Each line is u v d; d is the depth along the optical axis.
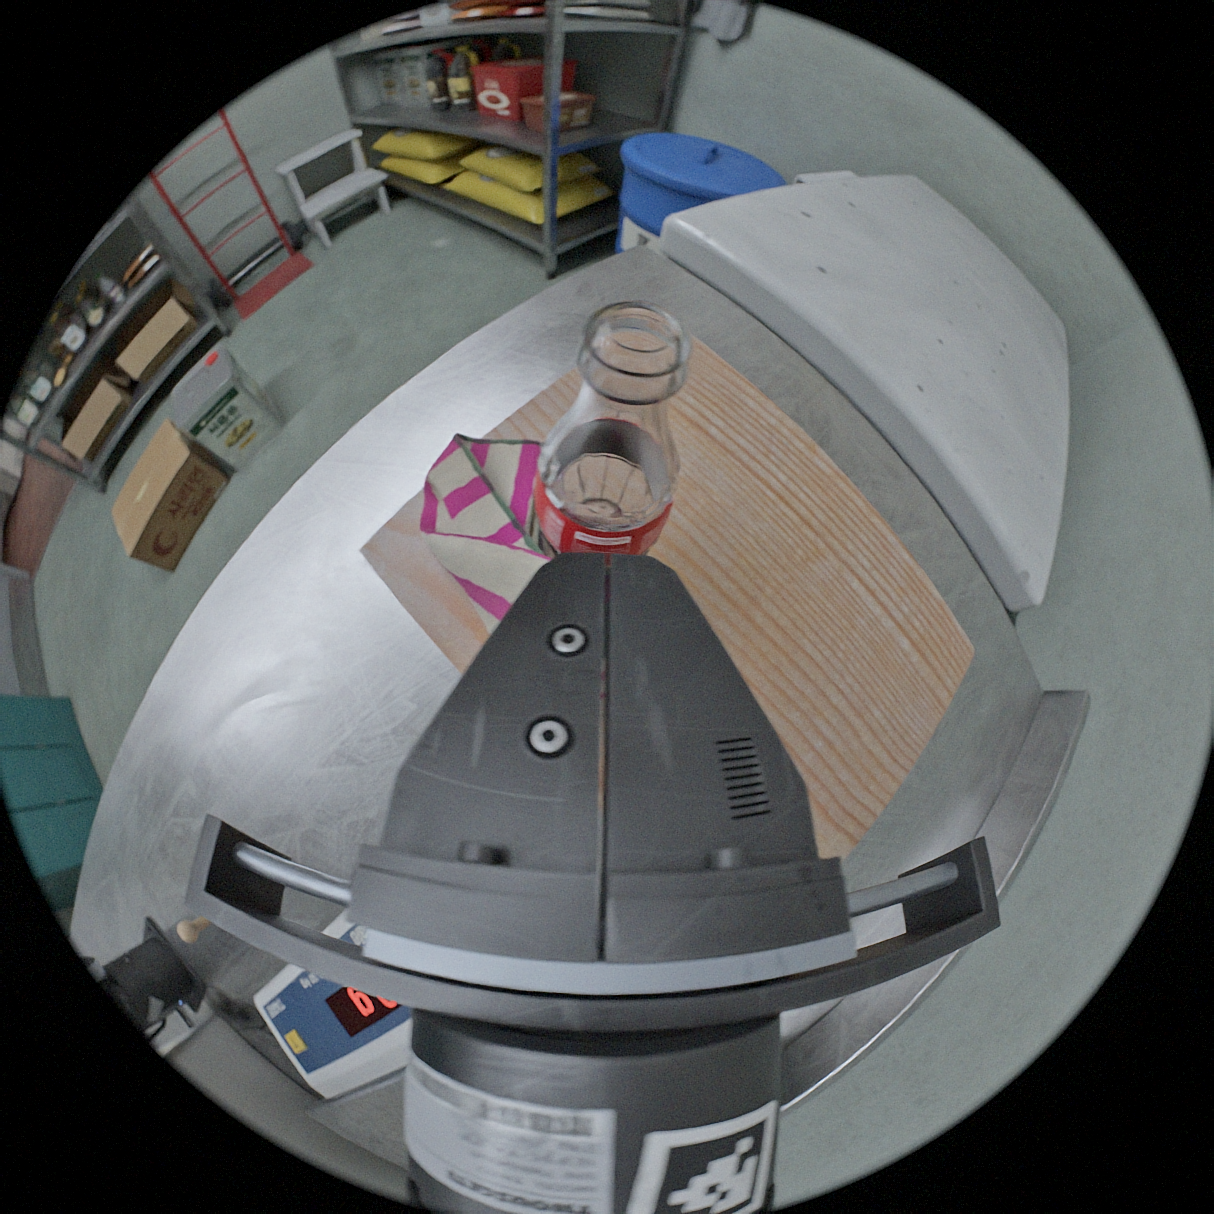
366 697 0.228
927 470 0.312
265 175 0.789
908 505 0.276
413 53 0.470
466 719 0.072
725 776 0.066
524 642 0.085
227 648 0.222
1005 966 0.133
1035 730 0.251
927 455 0.301
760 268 0.293
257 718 0.218
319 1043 0.134
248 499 1.071
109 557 0.977
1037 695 0.266
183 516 0.943
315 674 0.227
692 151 0.689
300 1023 0.141
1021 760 0.247
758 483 0.264
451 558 0.201
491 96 0.645
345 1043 0.134
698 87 0.579
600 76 0.662
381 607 0.236
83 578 0.943
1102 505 0.307
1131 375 0.256
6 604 0.609
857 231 0.330
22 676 0.644
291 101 0.493
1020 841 0.192
